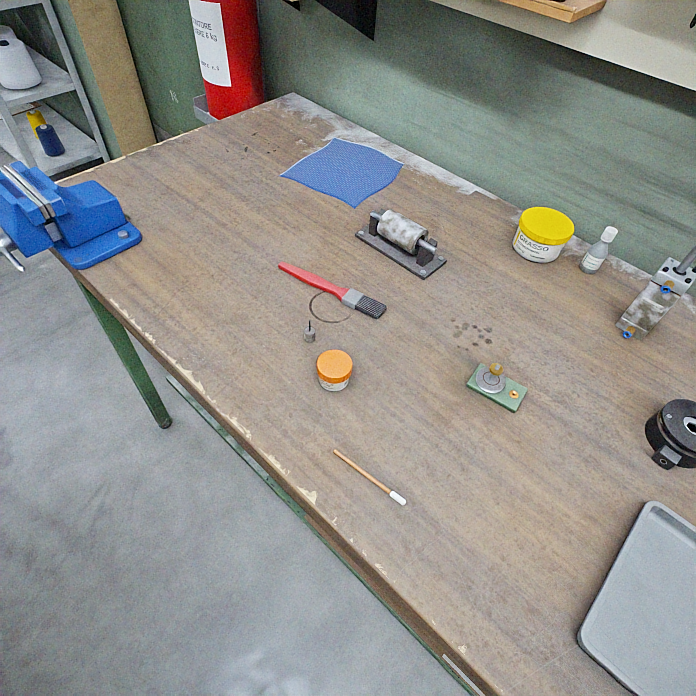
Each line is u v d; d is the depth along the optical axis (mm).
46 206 682
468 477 586
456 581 509
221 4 1051
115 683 1145
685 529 543
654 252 831
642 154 759
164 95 2134
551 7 616
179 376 670
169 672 1165
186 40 1783
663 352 737
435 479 582
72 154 2377
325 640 1228
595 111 771
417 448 607
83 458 1499
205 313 731
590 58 734
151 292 752
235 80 1182
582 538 547
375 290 785
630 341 747
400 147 1088
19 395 1628
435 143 1022
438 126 993
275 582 1307
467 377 683
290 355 689
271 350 693
